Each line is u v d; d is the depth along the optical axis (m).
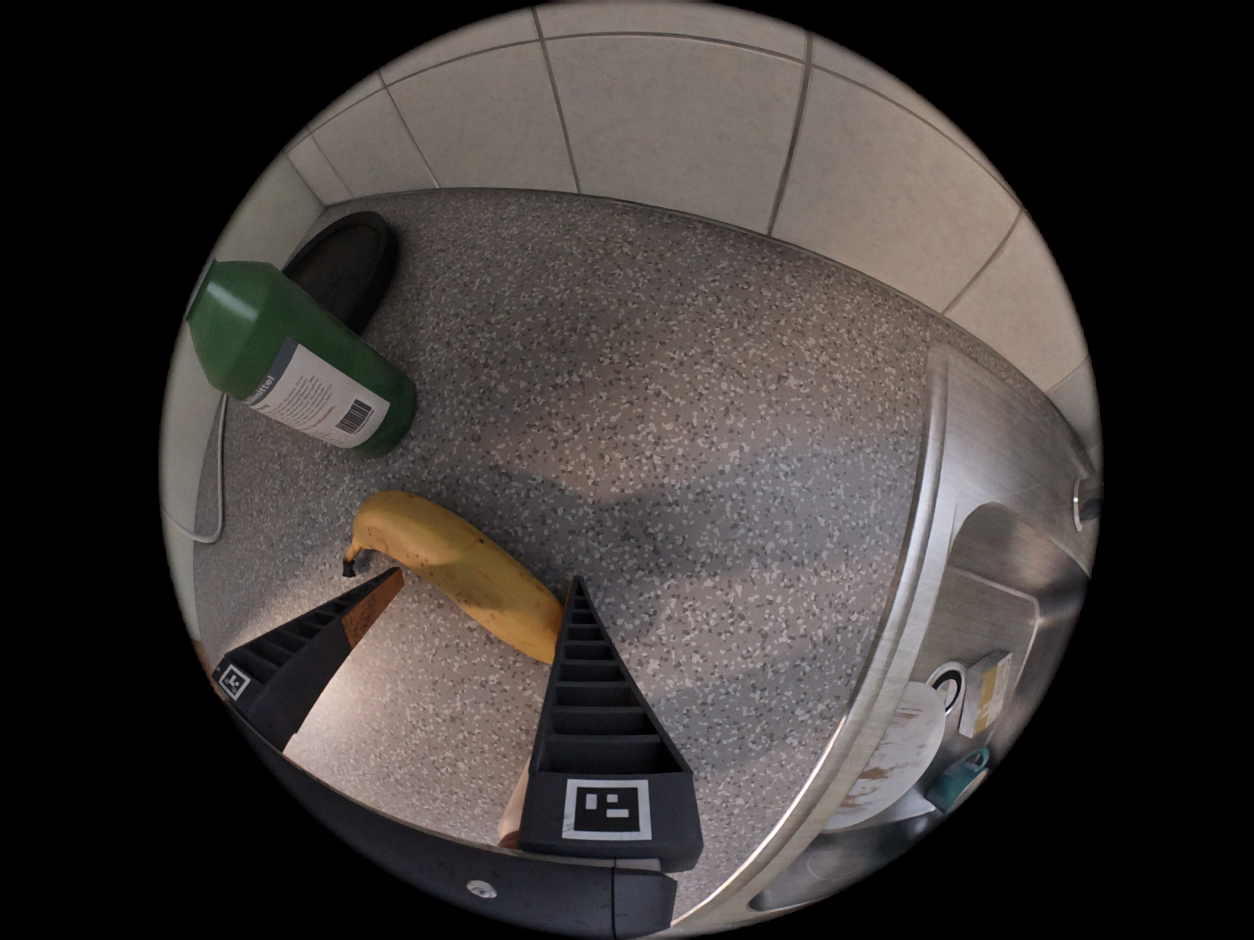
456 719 0.191
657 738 0.089
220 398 0.269
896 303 0.224
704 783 0.175
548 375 0.228
